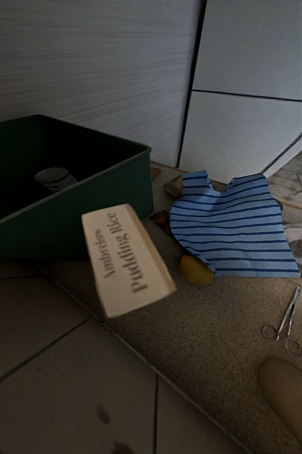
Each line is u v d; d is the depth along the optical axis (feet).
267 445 0.475
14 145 0.857
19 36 0.658
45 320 0.506
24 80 0.753
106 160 0.864
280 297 0.750
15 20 0.625
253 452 0.467
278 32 1.077
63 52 0.790
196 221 1.026
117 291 0.261
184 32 1.233
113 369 0.473
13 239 0.390
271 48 1.153
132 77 1.156
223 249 0.857
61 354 0.422
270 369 0.553
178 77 1.508
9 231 0.365
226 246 0.887
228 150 2.089
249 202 0.938
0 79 0.696
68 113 0.993
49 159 1.047
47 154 1.016
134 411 0.386
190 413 0.480
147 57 1.140
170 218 1.023
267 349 0.623
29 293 0.592
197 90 1.682
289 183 5.662
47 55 0.755
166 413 0.432
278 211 0.863
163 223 1.050
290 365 0.559
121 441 0.312
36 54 0.727
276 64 1.209
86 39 0.823
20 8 0.616
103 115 1.183
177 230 0.984
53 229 0.473
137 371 0.523
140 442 0.329
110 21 0.848
